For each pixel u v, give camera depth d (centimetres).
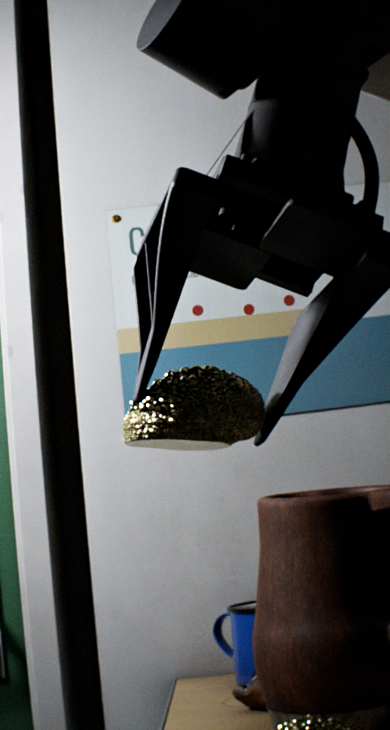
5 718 98.0
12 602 101.1
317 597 58.2
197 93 107.9
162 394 45.9
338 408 97.9
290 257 46.0
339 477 96.2
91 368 101.9
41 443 98.7
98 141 107.9
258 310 101.1
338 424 97.5
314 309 46.8
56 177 116.7
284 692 58.1
